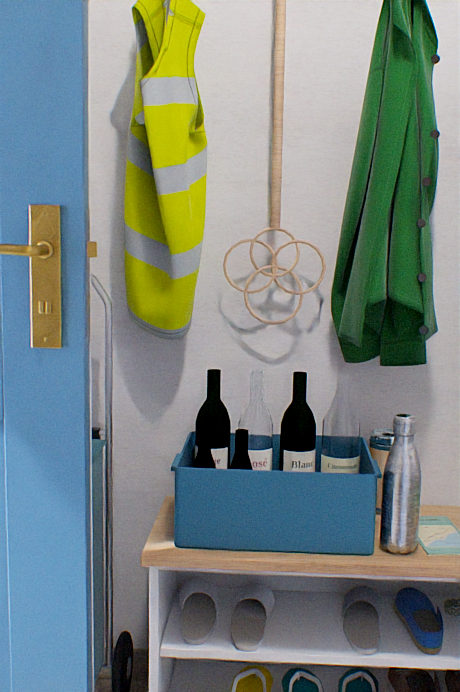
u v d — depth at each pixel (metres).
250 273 1.883
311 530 1.626
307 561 1.599
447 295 1.866
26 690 1.276
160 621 1.695
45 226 1.165
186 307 1.781
